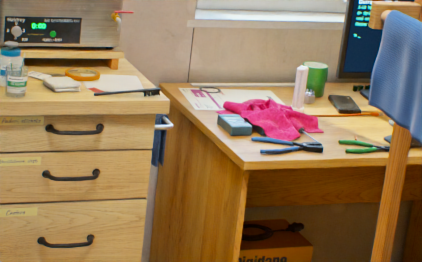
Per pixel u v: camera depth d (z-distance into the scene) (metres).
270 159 3.086
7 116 2.860
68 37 3.097
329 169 3.869
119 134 2.985
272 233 3.659
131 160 3.022
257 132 3.287
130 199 3.064
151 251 3.791
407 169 3.984
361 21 3.590
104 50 3.157
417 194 4.035
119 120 2.972
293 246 3.600
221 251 3.255
